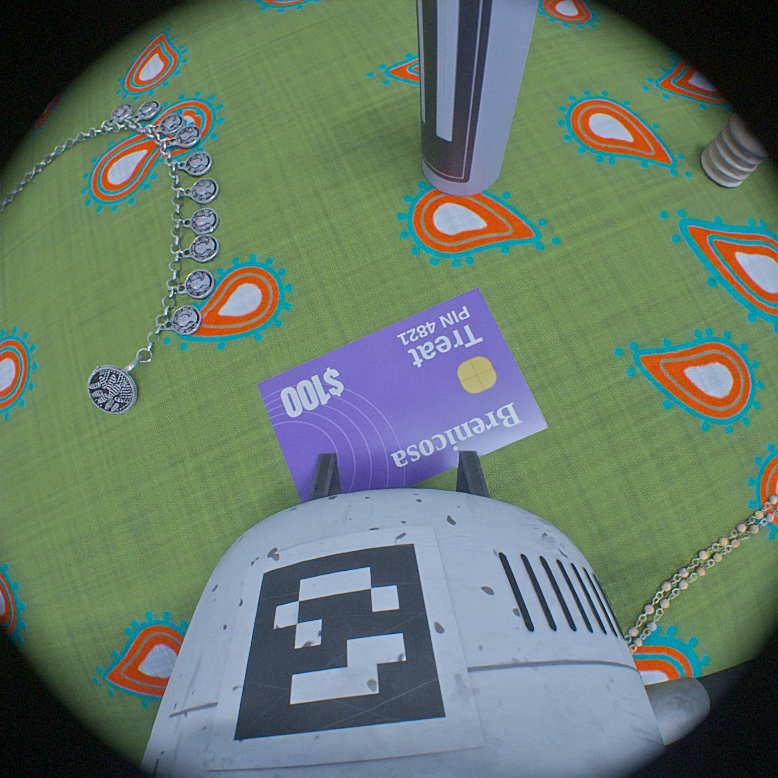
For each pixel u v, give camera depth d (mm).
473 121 106
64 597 135
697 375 125
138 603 132
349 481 130
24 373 151
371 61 156
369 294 140
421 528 57
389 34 158
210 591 60
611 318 131
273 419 136
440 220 142
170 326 146
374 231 144
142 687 128
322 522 60
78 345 150
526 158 142
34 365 151
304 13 165
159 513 136
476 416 129
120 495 139
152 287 150
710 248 131
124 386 138
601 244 135
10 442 147
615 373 128
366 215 145
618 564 119
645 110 141
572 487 124
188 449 138
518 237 138
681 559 117
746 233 130
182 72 167
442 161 127
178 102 164
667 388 126
